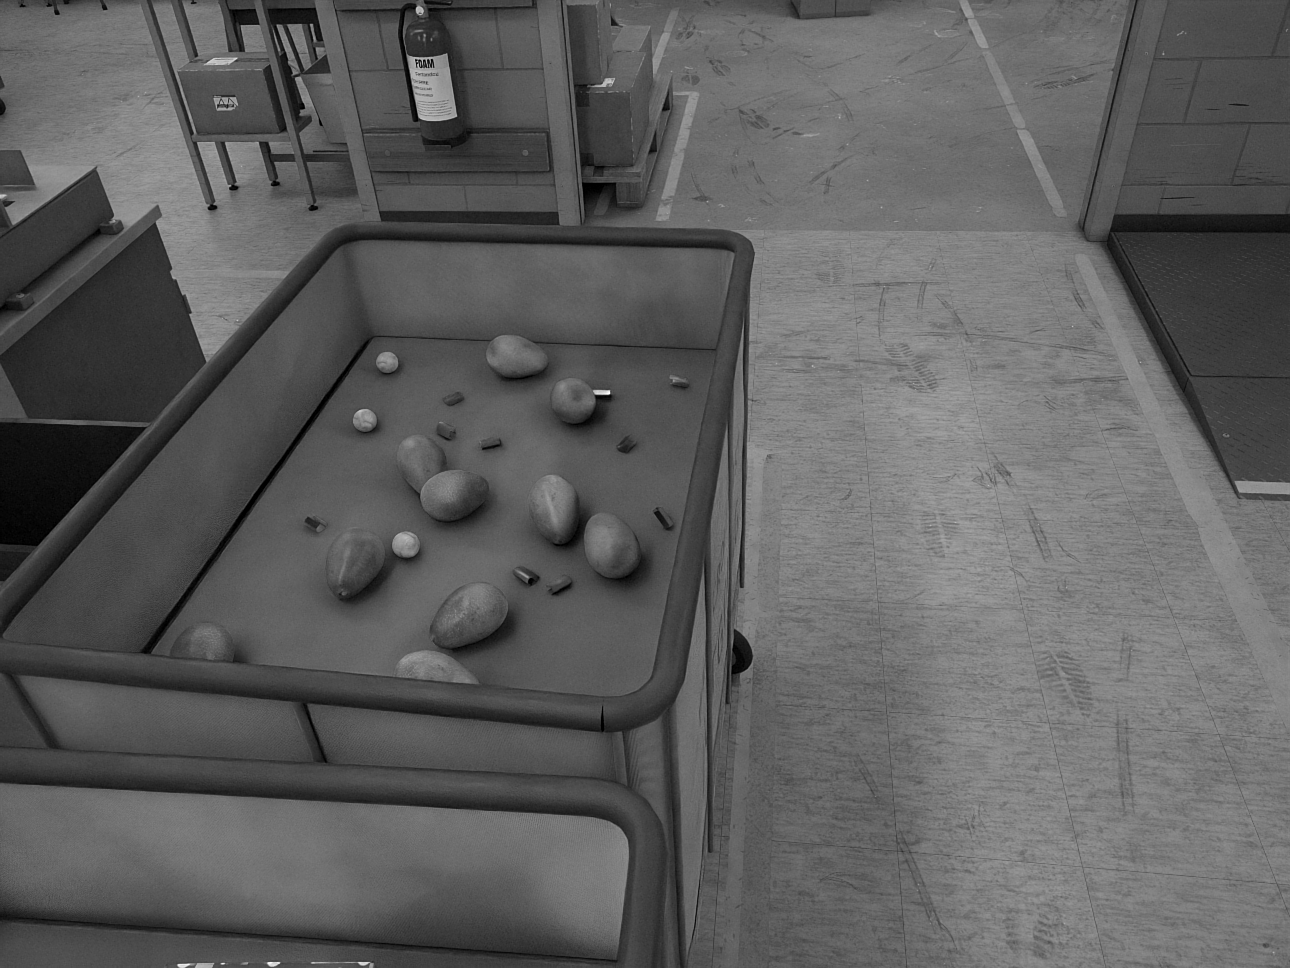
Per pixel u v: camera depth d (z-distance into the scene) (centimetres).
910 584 229.5
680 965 123.6
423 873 93.5
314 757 100.6
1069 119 449.0
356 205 414.1
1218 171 337.1
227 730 101.7
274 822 90.3
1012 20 572.2
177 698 99.7
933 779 189.5
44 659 97.7
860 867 176.5
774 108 479.6
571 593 130.1
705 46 563.5
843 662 212.7
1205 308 307.5
